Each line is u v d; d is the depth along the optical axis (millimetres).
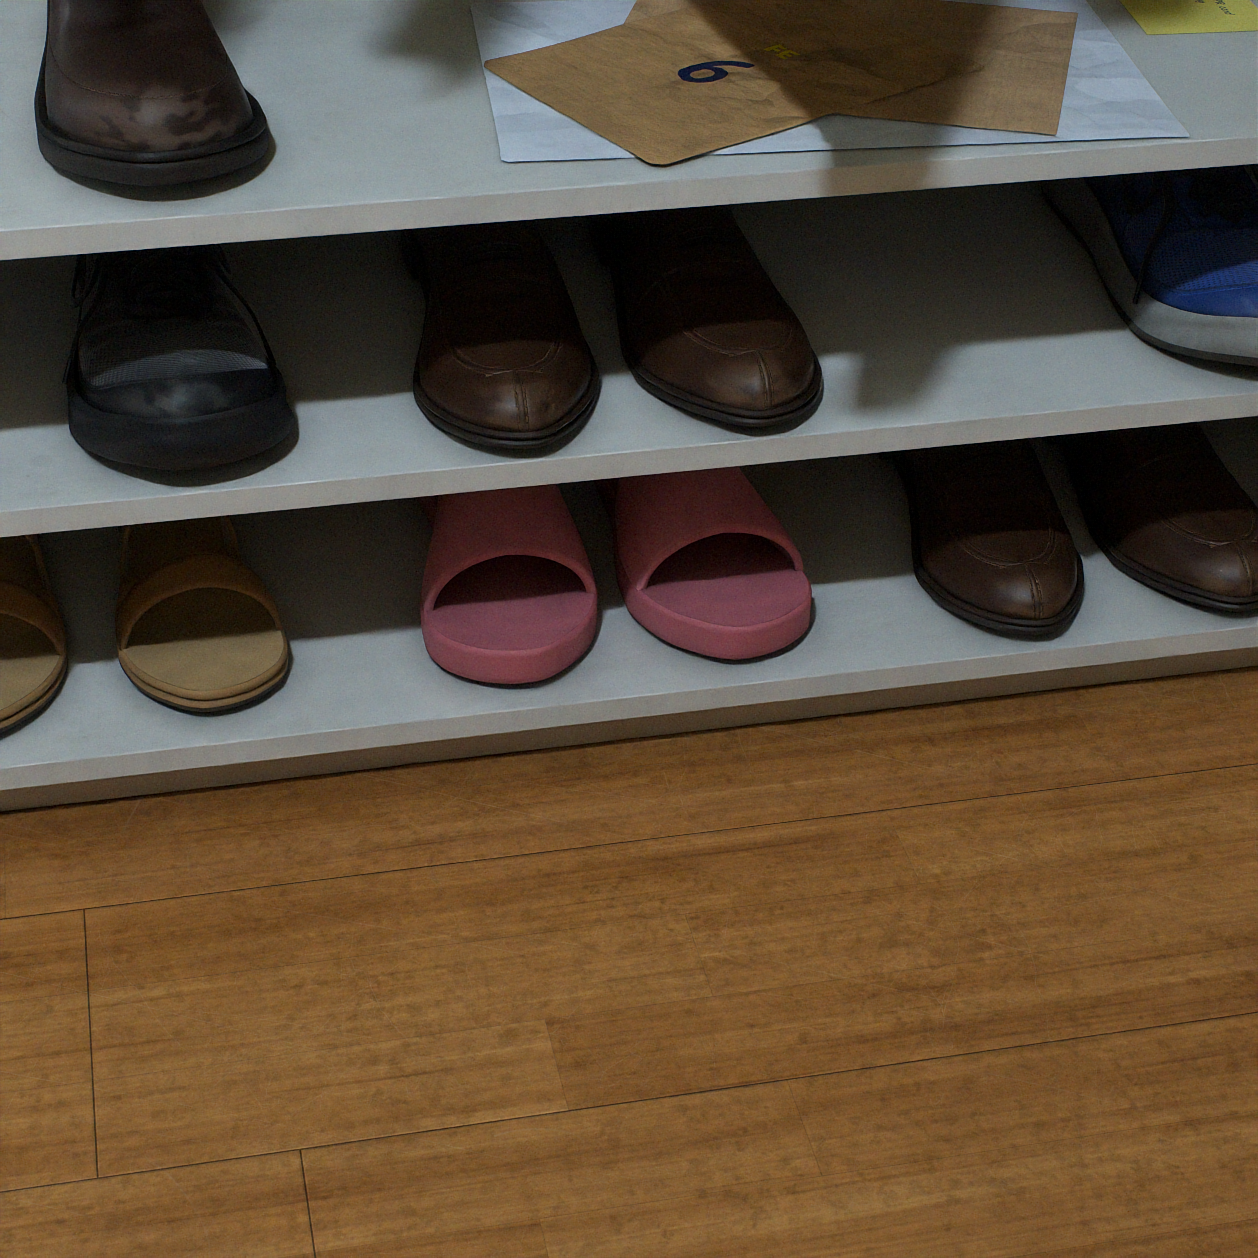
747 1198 1159
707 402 1329
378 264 1490
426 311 1411
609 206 1226
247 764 1397
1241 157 1286
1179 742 1452
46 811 1381
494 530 1427
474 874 1344
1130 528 1508
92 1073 1217
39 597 1399
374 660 1426
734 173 1233
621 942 1302
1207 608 1484
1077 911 1328
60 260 1487
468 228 1368
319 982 1273
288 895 1327
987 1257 1132
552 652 1394
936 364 1400
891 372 1392
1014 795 1408
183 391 1252
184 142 1180
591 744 1440
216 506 1282
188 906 1319
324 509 1557
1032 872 1354
